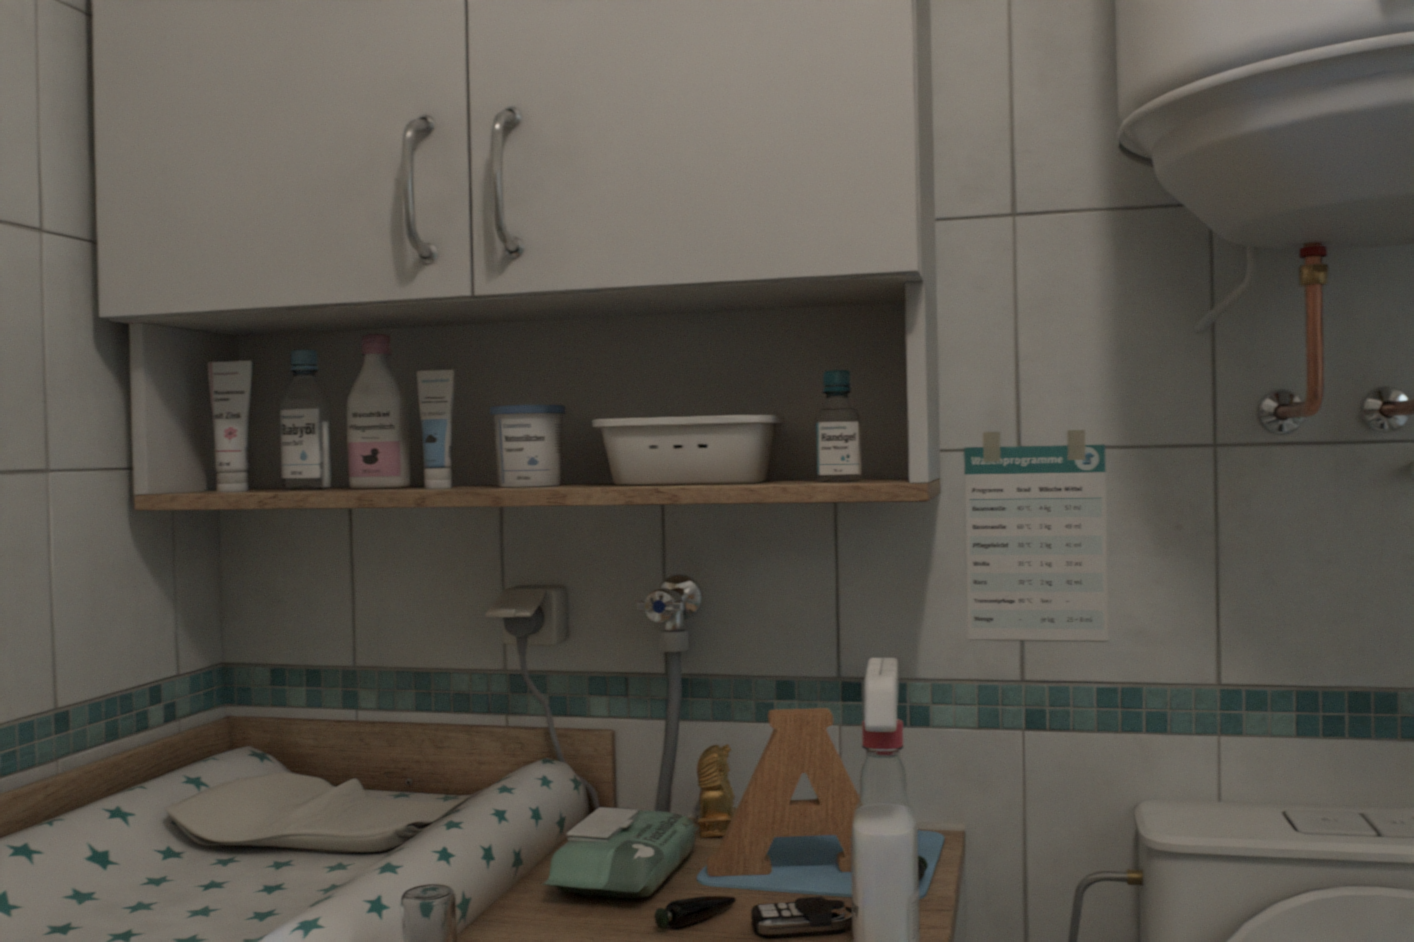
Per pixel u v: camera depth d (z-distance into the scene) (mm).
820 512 1407
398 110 1257
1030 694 1356
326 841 1235
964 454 1367
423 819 1334
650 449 1287
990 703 1367
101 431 1388
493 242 1236
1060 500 1344
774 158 1167
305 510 1562
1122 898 1338
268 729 1559
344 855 1240
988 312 1359
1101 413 1333
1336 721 1284
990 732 1368
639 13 1195
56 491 1321
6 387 1257
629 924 1120
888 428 1374
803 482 1299
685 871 1259
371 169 1266
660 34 1191
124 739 1415
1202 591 1312
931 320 1277
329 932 927
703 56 1181
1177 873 1195
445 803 1410
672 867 1229
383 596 1538
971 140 1359
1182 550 1316
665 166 1192
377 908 986
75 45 1356
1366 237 1106
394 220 1261
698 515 1441
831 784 1234
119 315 1341
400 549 1531
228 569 1590
